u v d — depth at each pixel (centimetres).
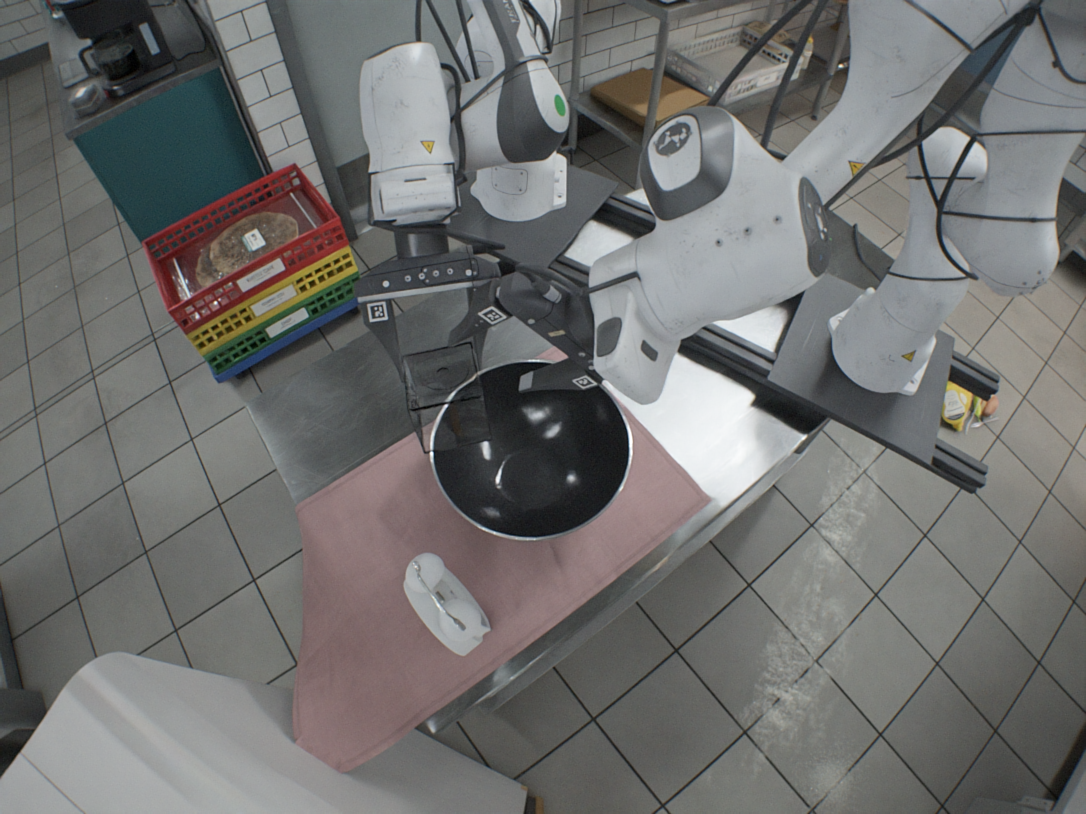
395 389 91.0
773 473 157.0
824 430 188.8
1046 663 143.8
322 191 207.7
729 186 38.4
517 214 103.2
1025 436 186.9
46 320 216.2
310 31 165.5
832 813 127.9
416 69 49.6
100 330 212.3
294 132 182.4
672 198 40.2
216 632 153.4
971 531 168.5
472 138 56.1
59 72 157.7
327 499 81.2
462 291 101.5
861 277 104.6
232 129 175.7
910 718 139.6
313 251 179.8
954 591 158.4
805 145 46.8
